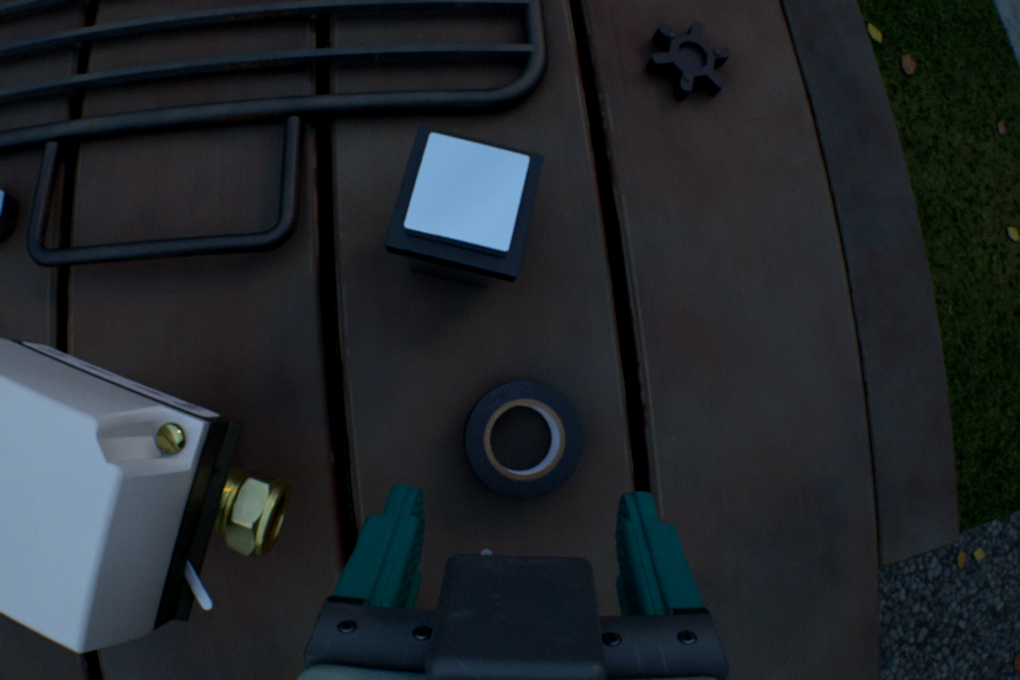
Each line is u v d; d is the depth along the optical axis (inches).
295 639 10.81
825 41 28.83
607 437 12.12
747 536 12.15
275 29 12.48
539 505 11.77
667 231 12.87
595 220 12.73
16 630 10.00
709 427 12.38
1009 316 48.10
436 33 12.93
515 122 12.83
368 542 7.26
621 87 13.24
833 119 28.10
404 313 11.98
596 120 13.43
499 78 12.94
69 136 11.26
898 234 27.65
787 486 12.41
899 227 27.72
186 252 10.94
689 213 12.99
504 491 11.03
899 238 27.62
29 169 11.39
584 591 4.66
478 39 13.02
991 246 48.86
